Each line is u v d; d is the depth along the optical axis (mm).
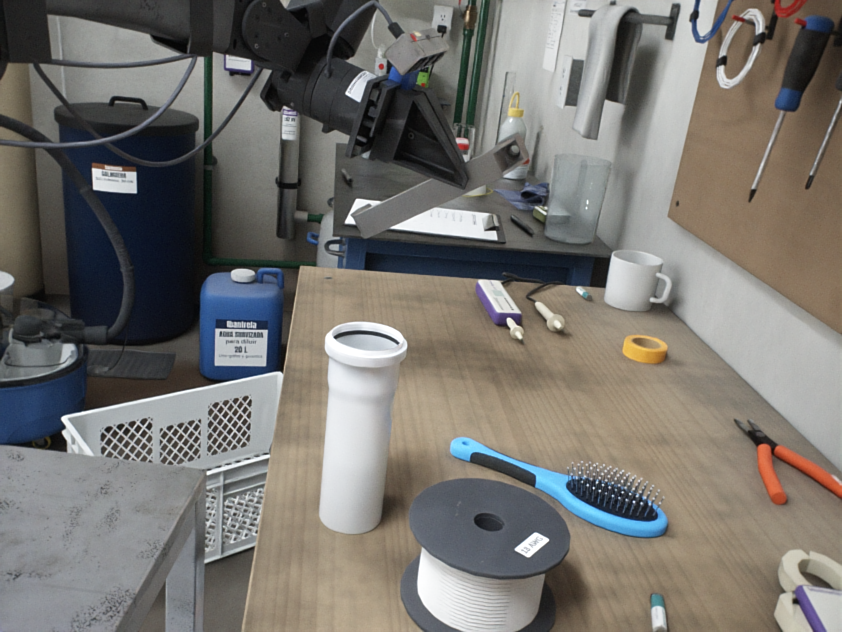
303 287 1290
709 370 1143
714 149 1229
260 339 2790
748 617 667
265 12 704
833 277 925
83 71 3126
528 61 2535
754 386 1105
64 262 3390
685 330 1284
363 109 739
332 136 3279
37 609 583
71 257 2982
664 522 759
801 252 989
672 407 1019
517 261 1613
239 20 696
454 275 1650
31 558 632
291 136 3160
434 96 785
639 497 772
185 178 2957
